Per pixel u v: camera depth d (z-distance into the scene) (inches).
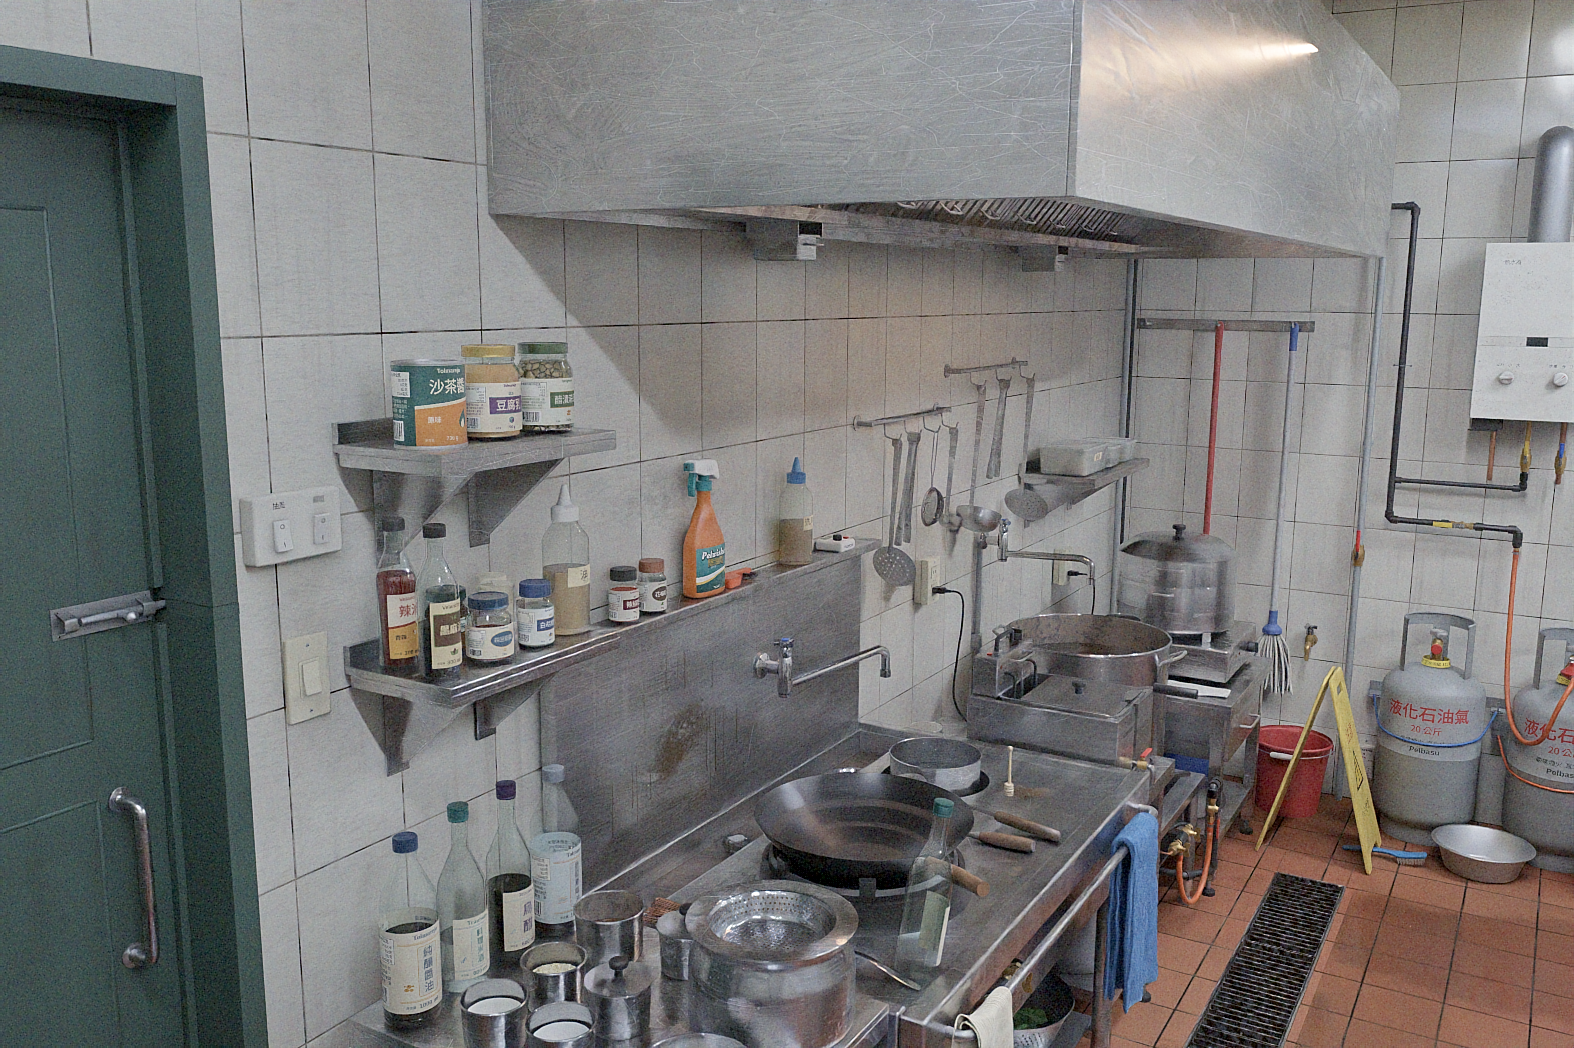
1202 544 165.20
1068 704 121.39
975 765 113.43
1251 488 192.02
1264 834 172.70
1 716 62.42
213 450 65.72
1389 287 178.85
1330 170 121.72
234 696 68.14
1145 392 197.84
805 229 105.17
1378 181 149.70
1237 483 192.93
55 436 63.39
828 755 123.24
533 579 79.13
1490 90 169.50
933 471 134.70
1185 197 79.06
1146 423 198.44
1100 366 188.77
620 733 95.19
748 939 78.51
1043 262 152.93
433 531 70.72
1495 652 178.82
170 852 70.71
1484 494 176.70
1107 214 160.96
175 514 66.97
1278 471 189.75
